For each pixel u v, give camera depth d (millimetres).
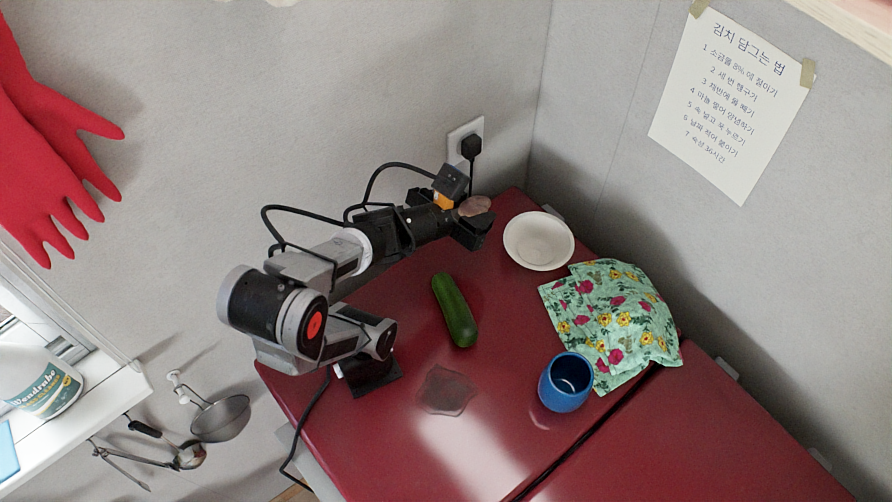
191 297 735
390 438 784
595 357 850
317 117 684
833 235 636
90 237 541
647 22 715
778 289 777
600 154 974
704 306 957
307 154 717
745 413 791
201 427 917
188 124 550
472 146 924
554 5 844
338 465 758
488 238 1000
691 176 818
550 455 767
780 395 887
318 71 632
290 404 813
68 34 381
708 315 960
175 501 1110
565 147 1048
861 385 702
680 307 1020
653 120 818
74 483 788
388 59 698
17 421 645
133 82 466
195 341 805
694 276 938
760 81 615
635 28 740
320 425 794
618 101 860
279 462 1374
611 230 1075
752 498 706
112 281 606
